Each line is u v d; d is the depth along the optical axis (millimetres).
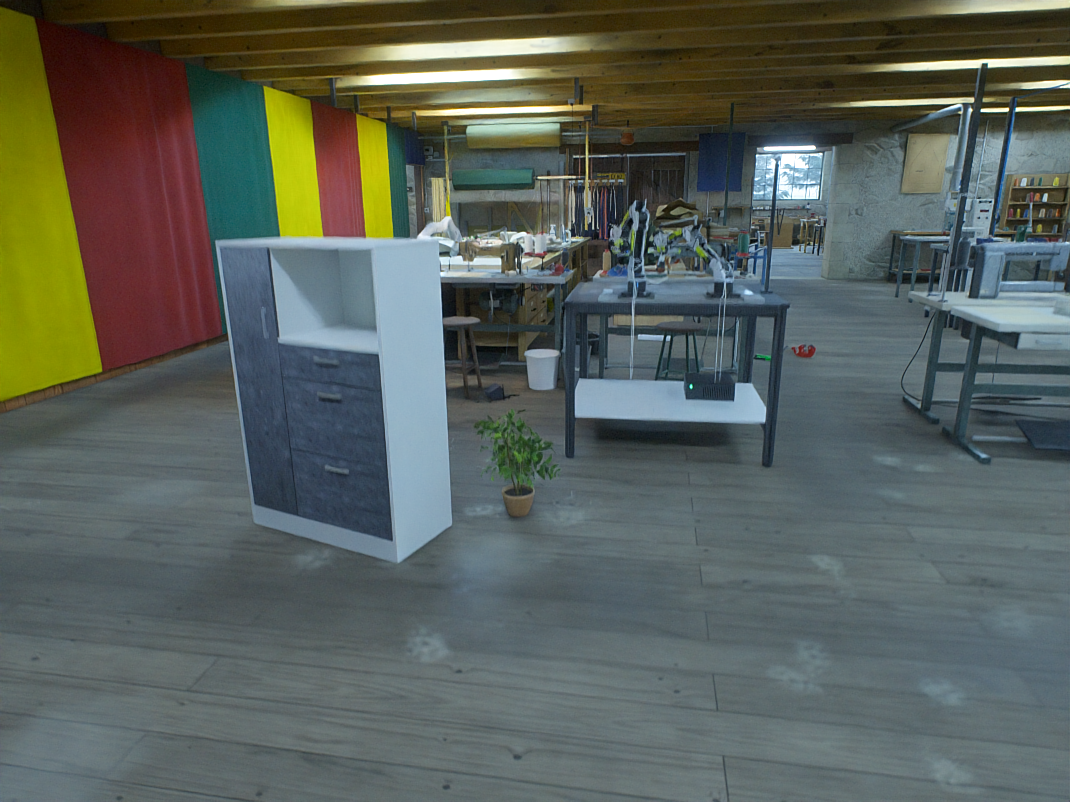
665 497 3234
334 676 2026
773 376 3452
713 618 2288
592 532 2897
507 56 6222
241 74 7220
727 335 5527
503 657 2103
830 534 2857
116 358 5589
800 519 2995
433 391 2737
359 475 2634
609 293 3796
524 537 2860
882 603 2363
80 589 2505
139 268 5799
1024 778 1642
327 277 2851
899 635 2188
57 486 3442
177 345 6313
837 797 1596
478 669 2050
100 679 2024
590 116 11045
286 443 2782
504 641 2180
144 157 5830
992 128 11156
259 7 4618
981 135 11210
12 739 1798
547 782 1646
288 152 8088
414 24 5110
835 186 11906
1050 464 3585
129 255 5688
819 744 1752
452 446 3952
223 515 3096
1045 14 5386
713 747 1746
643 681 1990
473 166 12744
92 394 5149
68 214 5085
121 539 2881
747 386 4258
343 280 2918
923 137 11328
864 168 11638
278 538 2875
